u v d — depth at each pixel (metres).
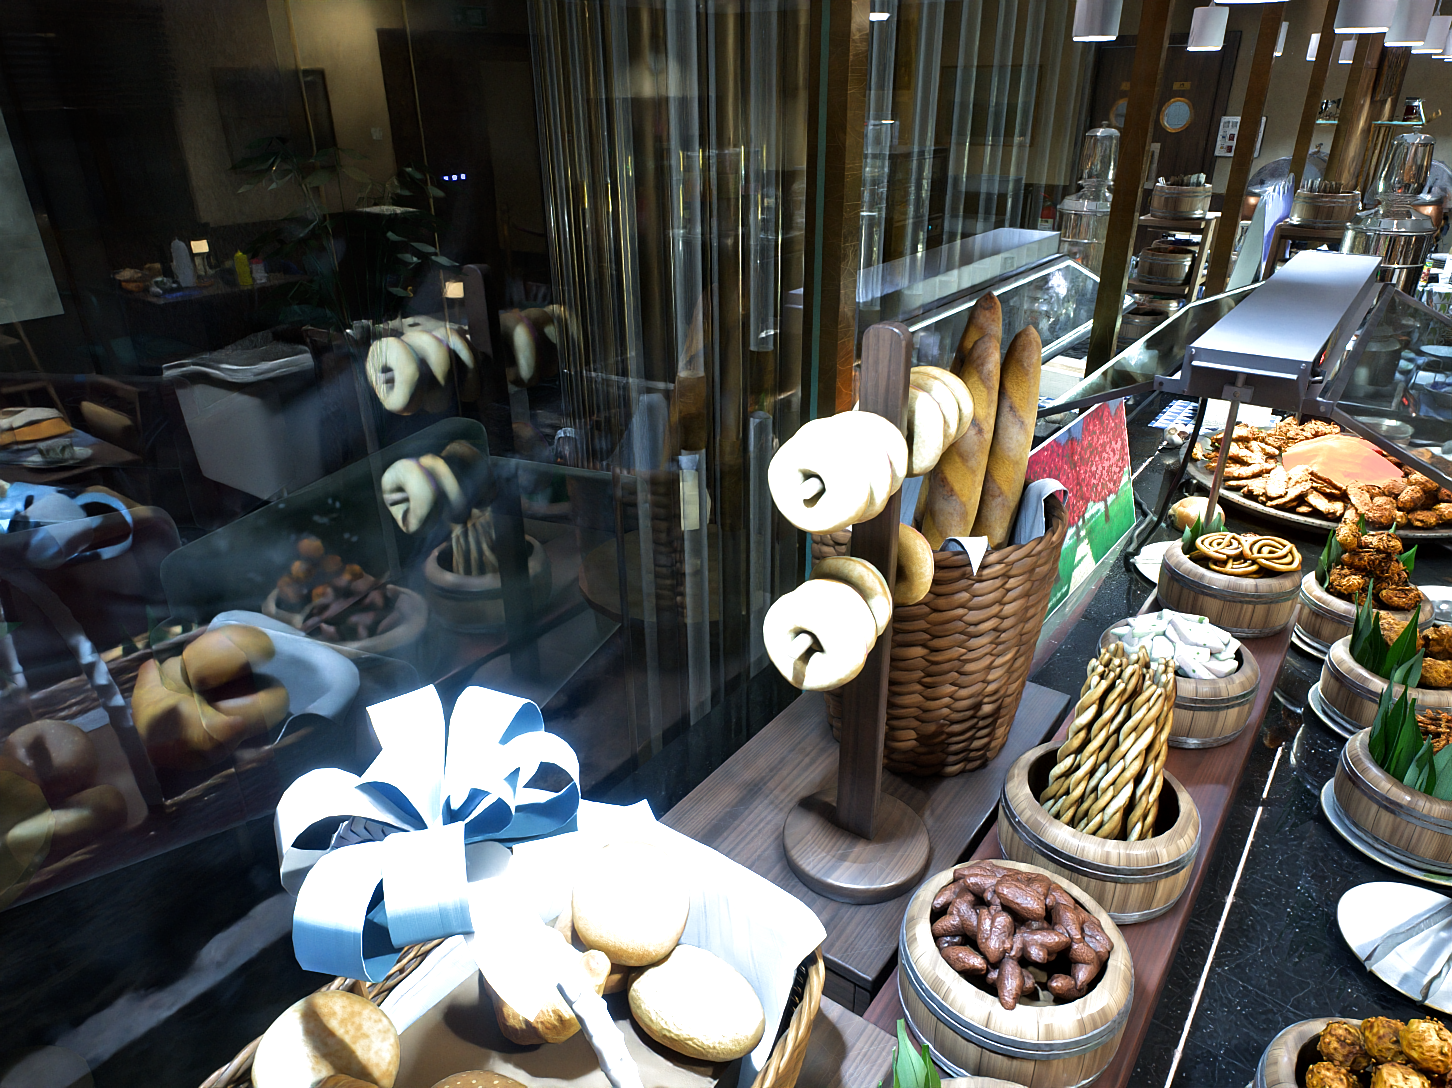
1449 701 1.236
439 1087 0.541
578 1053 0.609
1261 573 1.342
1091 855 0.859
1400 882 1.091
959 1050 0.728
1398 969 0.972
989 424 1.070
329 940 0.389
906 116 1.506
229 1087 0.557
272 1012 2.020
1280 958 0.998
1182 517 1.926
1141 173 1.993
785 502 0.715
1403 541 1.818
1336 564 1.552
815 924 0.633
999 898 0.739
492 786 0.441
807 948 0.616
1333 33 3.653
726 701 1.420
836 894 0.926
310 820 0.414
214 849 2.452
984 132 1.762
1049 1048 0.698
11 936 2.206
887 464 0.710
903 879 0.927
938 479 1.085
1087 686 0.879
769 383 1.363
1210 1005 0.948
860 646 0.735
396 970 0.644
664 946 0.612
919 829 0.984
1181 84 5.223
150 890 2.329
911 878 0.932
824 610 0.734
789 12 1.222
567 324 4.032
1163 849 0.858
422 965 0.652
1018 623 1.001
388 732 0.470
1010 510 1.092
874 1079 0.669
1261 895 1.075
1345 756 1.152
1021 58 1.822
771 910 0.648
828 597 0.744
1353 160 5.552
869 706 0.898
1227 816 1.187
